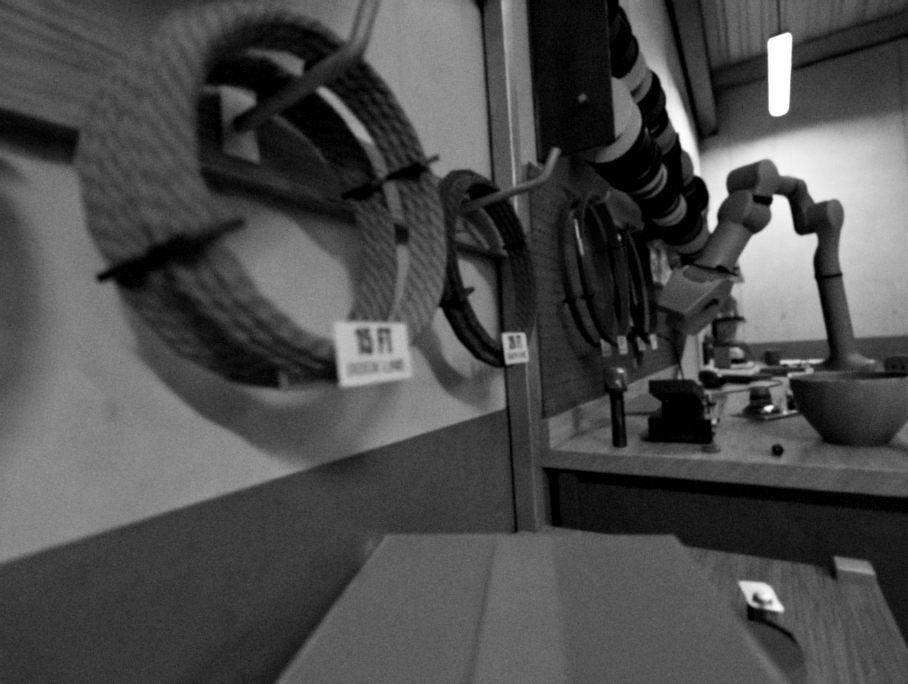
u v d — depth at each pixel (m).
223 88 0.413
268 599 0.452
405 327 0.377
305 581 0.489
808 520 0.809
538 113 1.114
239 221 0.268
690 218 2.088
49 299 0.331
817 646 0.508
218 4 0.302
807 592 0.612
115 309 0.364
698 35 3.551
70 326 0.340
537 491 0.869
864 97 4.133
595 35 1.043
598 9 1.039
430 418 0.695
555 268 1.102
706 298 0.894
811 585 0.628
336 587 0.522
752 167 0.911
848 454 0.808
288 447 0.487
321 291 0.537
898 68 4.015
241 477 0.442
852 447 0.852
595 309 1.029
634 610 0.310
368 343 0.339
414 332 0.398
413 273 0.444
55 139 0.339
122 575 0.353
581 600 0.327
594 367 1.306
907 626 0.746
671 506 0.921
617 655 0.268
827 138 4.269
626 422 1.244
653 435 0.986
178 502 0.393
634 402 1.425
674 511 0.919
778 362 2.839
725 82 4.435
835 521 0.790
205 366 0.330
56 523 0.326
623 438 0.962
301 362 0.311
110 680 0.343
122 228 0.285
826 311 1.048
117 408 0.361
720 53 4.295
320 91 0.555
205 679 0.399
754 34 4.069
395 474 0.616
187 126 0.255
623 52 1.205
